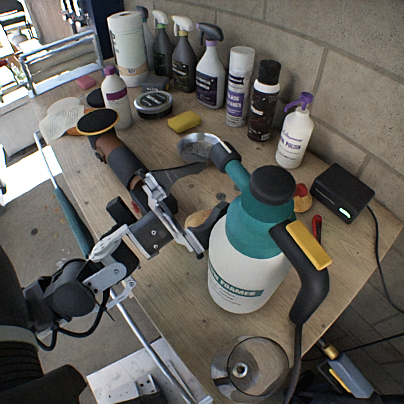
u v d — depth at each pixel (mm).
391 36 397
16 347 156
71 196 1767
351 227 563
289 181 254
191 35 867
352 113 561
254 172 263
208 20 761
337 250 526
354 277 485
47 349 295
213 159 341
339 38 483
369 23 415
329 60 534
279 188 248
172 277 492
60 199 857
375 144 550
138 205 547
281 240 260
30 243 1513
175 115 830
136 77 933
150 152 716
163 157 703
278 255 314
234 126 791
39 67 912
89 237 900
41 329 326
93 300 344
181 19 730
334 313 440
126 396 653
